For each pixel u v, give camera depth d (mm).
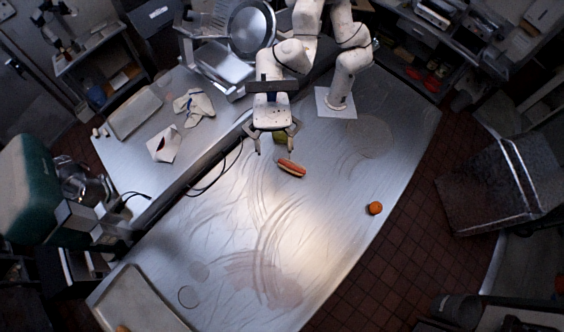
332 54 1114
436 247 1634
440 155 2028
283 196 859
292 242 788
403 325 1362
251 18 856
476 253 1598
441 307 1277
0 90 1031
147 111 1004
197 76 1111
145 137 942
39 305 1003
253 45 915
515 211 988
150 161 892
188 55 933
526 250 1581
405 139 1000
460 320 1190
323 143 964
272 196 857
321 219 828
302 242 789
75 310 1209
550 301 733
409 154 966
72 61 1265
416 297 1458
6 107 1155
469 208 1434
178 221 795
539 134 1056
